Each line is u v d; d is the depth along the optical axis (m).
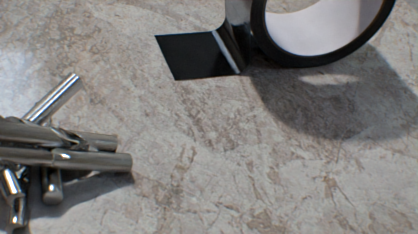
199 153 0.441
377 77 0.517
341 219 0.414
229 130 0.459
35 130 0.393
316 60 0.514
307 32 0.529
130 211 0.401
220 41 0.526
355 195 0.429
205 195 0.416
